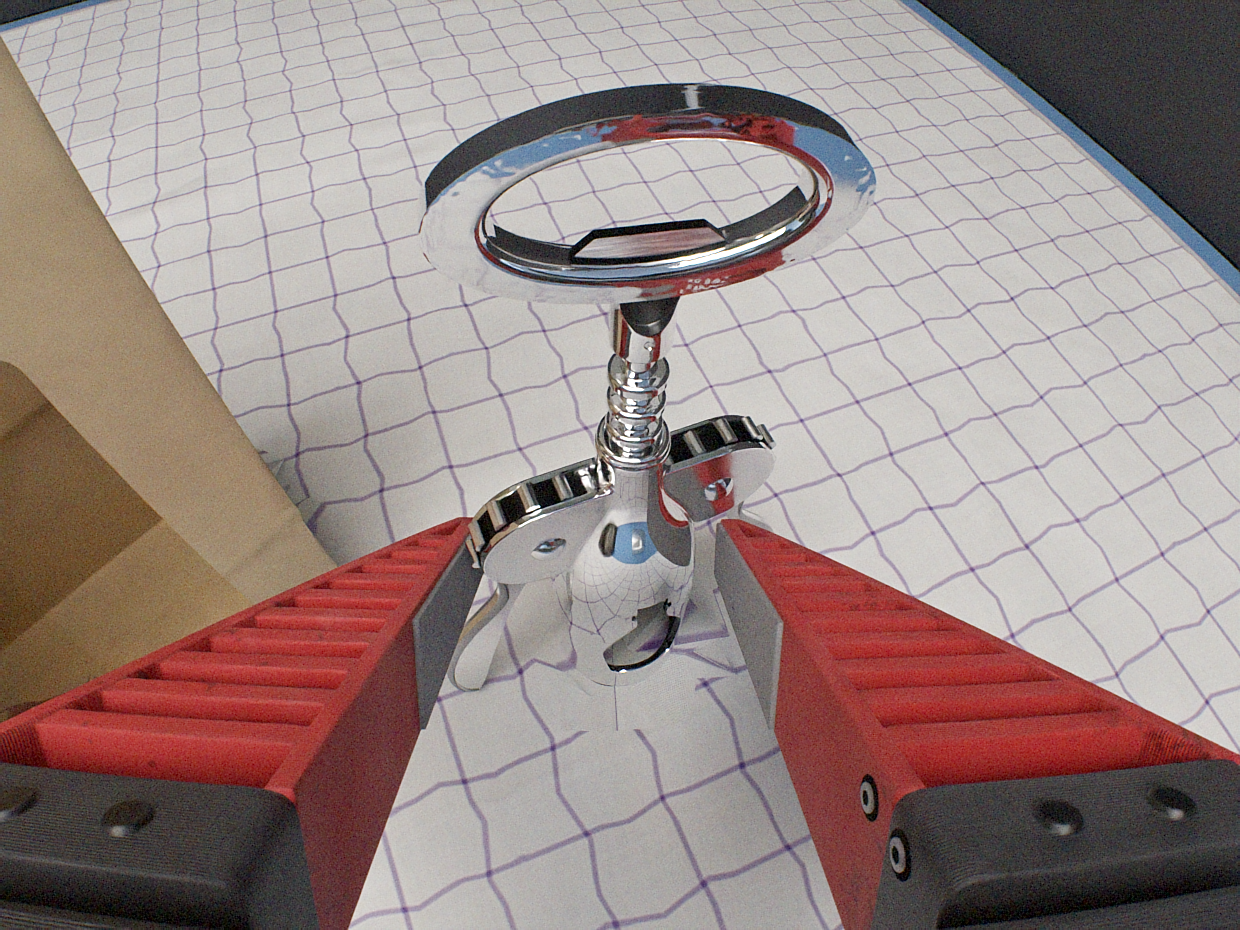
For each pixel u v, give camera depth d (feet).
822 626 0.358
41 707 0.242
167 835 0.184
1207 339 0.995
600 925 0.579
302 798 0.214
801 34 1.423
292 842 0.205
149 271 0.980
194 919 0.173
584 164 1.139
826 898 0.595
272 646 0.320
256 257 0.999
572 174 1.123
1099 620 0.745
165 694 0.263
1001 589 0.763
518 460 0.830
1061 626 0.741
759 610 0.402
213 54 1.322
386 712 0.308
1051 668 0.297
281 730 0.243
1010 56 1.393
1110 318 1.005
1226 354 0.980
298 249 1.010
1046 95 1.347
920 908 0.192
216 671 0.292
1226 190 1.075
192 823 0.190
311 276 0.981
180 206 1.060
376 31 1.371
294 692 0.271
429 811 0.623
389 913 0.575
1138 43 1.128
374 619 0.349
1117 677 0.710
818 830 0.292
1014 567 0.778
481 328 0.938
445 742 0.657
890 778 0.222
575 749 0.657
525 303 0.965
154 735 0.235
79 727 0.234
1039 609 0.751
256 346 0.908
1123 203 1.168
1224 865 0.183
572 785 0.642
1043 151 1.238
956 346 0.956
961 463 0.852
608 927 0.578
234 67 1.292
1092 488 0.840
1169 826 0.190
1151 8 1.081
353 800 0.261
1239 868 0.184
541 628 0.719
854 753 0.254
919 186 1.150
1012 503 0.824
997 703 0.276
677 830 0.624
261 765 0.239
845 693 0.279
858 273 1.025
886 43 1.426
